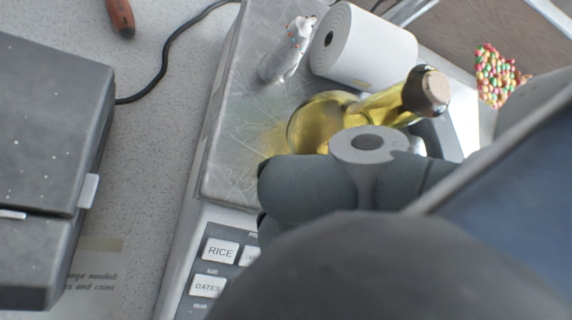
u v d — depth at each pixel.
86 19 0.381
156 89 0.401
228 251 0.304
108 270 0.338
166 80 0.409
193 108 0.417
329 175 0.099
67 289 0.320
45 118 0.221
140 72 0.396
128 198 0.361
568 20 0.585
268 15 0.335
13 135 0.213
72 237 0.266
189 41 0.434
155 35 0.414
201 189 0.268
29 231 0.222
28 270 0.222
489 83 0.558
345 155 0.100
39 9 0.360
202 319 0.315
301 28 0.257
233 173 0.282
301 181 0.099
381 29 0.303
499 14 0.566
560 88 0.050
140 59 0.399
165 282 0.324
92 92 0.243
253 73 0.313
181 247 0.304
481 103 0.721
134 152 0.374
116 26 0.377
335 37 0.307
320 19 0.368
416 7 0.371
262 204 0.106
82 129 0.230
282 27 0.340
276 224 0.123
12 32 0.344
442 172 0.087
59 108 0.228
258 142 0.299
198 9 0.450
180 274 0.299
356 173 0.098
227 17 0.469
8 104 0.214
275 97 0.318
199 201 0.297
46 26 0.360
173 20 0.430
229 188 0.278
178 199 0.385
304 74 0.341
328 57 0.312
